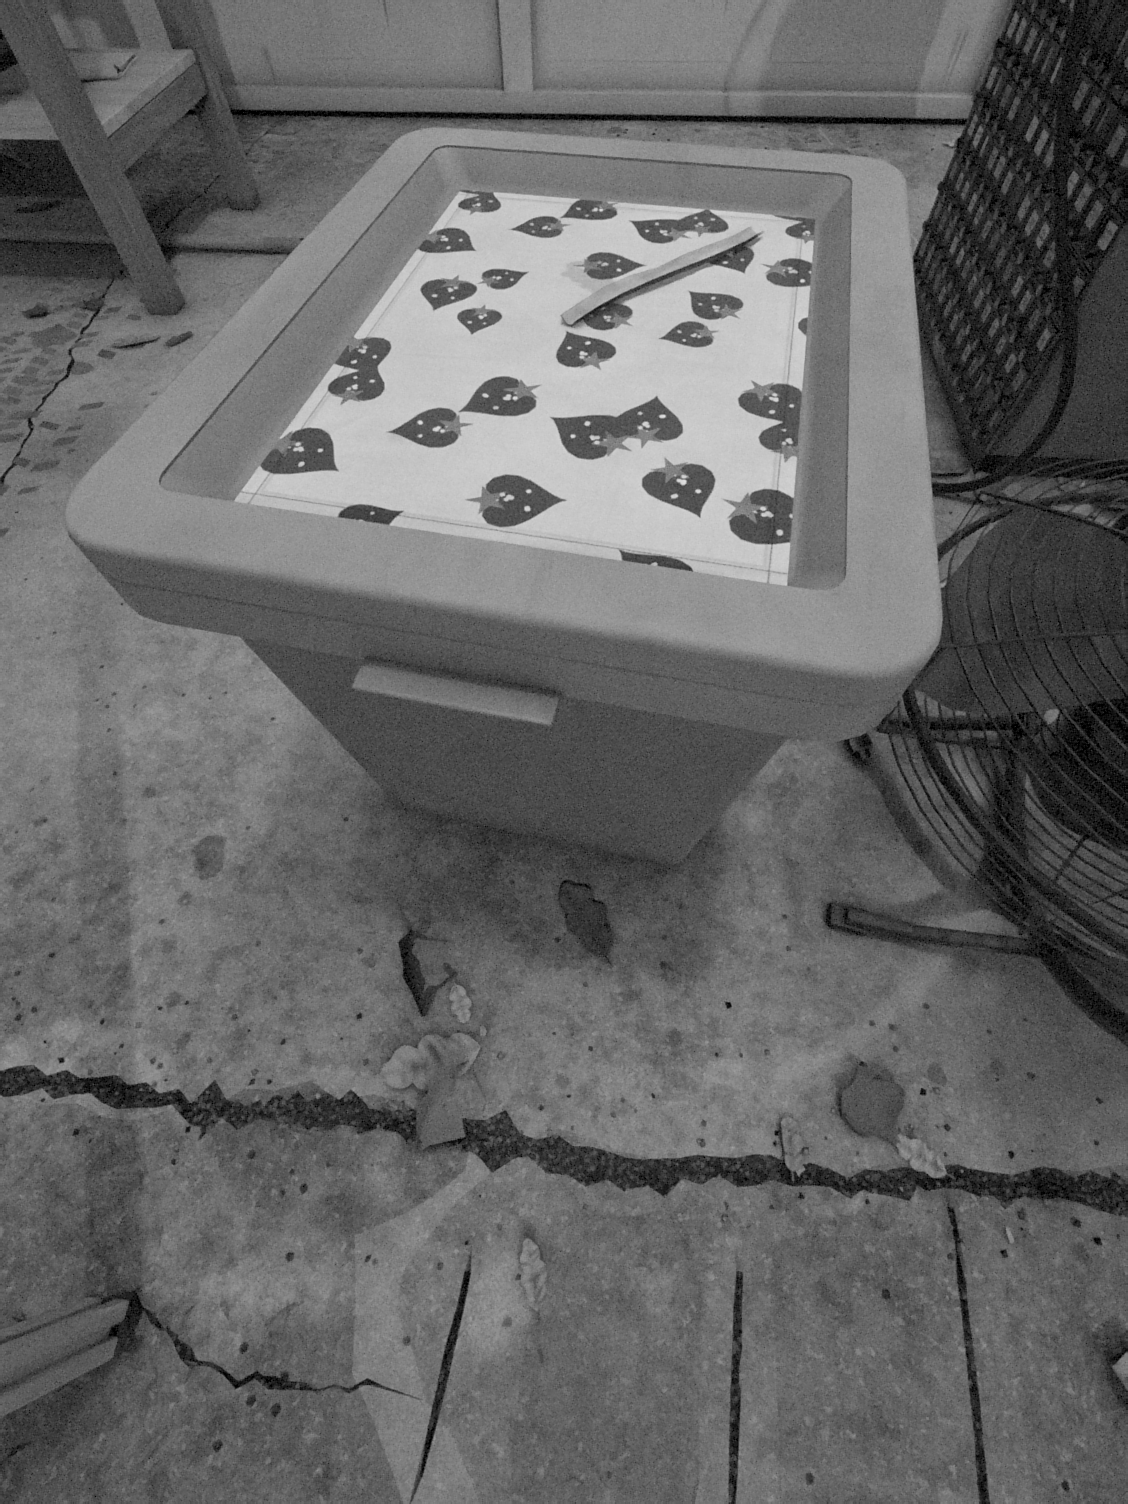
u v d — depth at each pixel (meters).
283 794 0.733
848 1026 0.601
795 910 0.657
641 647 0.283
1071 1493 0.450
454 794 0.625
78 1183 0.548
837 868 0.679
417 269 0.490
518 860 0.689
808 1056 0.589
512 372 0.418
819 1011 0.608
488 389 0.409
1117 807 0.495
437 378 0.416
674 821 0.554
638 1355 0.491
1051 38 0.879
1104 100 0.770
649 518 0.346
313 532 0.313
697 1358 0.488
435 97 1.752
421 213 0.530
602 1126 0.563
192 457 0.352
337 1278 0.516
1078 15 0.710
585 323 0.447
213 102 1.348
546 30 1.649
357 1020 0.610
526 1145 0.561
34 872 0.690
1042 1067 0.582
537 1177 0.547
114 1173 0.553
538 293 0.469
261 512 0.321
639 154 0.541
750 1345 0.492
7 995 0.626
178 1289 0.513
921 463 0.333
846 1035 0.597
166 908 0.668
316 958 0.640
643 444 0.378
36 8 0.938
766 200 0.532
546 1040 0.599
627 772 0.483
